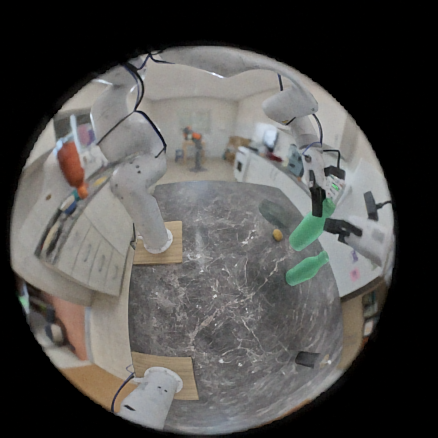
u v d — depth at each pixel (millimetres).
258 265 394
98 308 757
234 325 273
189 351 222
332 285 294
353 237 55
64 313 474
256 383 119
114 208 871
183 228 488
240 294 333
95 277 570
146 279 352
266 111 99
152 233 327
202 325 276
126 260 1160
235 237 467
